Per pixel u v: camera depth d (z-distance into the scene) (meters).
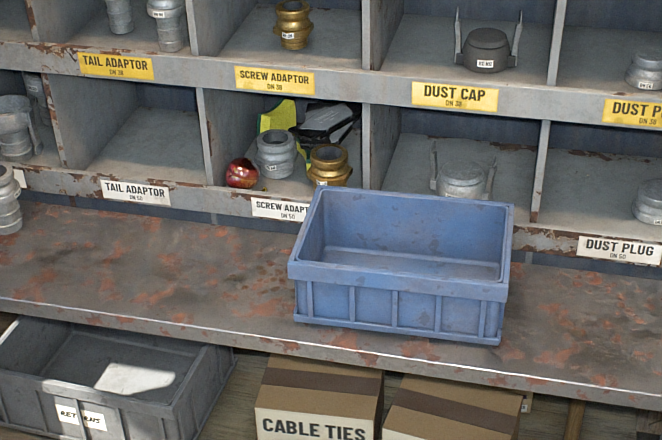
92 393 1.677
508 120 1.642
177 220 1.575
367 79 1.321
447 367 1.286
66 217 1.589
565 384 1.253
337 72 1.326
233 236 1.534
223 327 1.354
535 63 1.409
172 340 1.971
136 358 1.975
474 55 1.372
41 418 1.771
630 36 1.478
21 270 1.474
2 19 1.591
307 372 1.760
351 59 1.435
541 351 1.298
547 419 1.822
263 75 1.357
